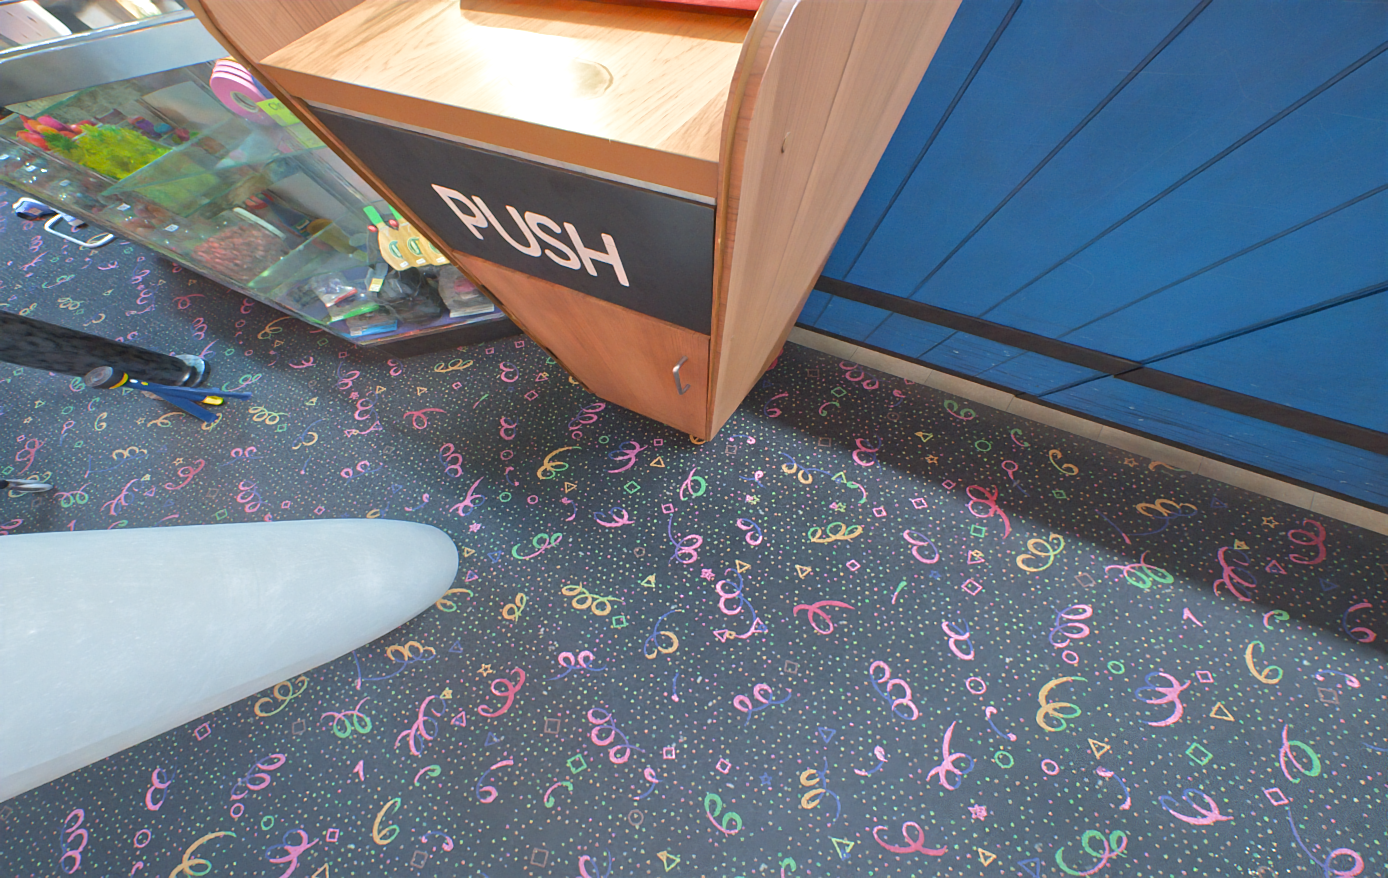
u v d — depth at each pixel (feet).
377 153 1.183
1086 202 1.860
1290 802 2.531
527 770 2.978
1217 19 1.229
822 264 2.369
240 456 4.335
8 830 3.145
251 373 4.793
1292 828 2.486
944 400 3.819
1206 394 2.557
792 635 3.162
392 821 2.933
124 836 3.055
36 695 1.271
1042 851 2.550
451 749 3.077
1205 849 2.486
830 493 3.574
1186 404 2.751
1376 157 1.353
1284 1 1.151
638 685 3.127
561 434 4.067
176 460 4.395
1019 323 2.737
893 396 3.886
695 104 0.747
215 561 1.879
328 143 1.212
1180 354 2.394
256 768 3.151
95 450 4.557
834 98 0.807
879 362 4.047
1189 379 2.524
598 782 2.909
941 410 3.782
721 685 3.074
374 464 4.137
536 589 3.487
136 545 1.728
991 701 2.877
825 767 2.819
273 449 4.330
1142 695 2.810
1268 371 2.250
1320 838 2.458
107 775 3.232
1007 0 1.377
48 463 4.547
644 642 3.242
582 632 3.316
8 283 5.957
